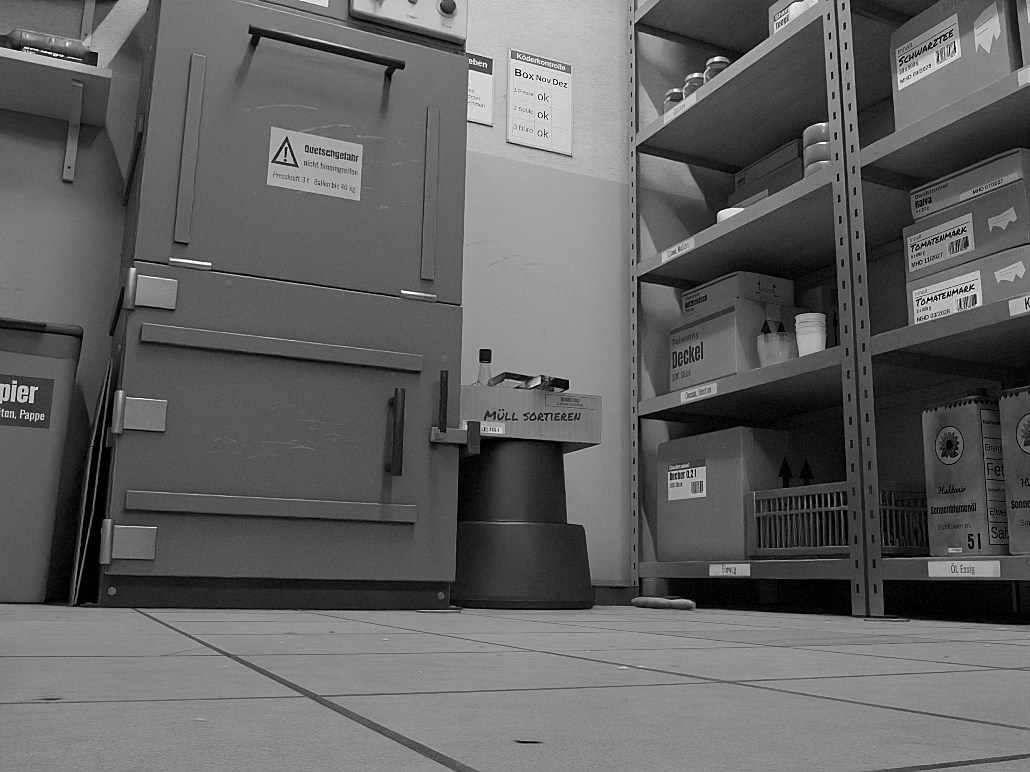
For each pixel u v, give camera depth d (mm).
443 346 2141
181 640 1007
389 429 2056
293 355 1979
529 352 2855
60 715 473
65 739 407
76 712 484
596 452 2895
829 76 2236
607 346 2973
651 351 3039
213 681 641
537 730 465
